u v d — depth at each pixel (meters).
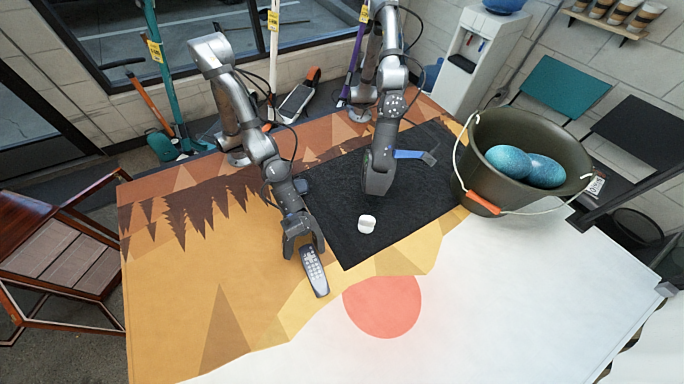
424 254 0.717
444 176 0.887
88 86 1.645
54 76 1.526
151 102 1.737
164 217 0.763
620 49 1.377
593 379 0.556
